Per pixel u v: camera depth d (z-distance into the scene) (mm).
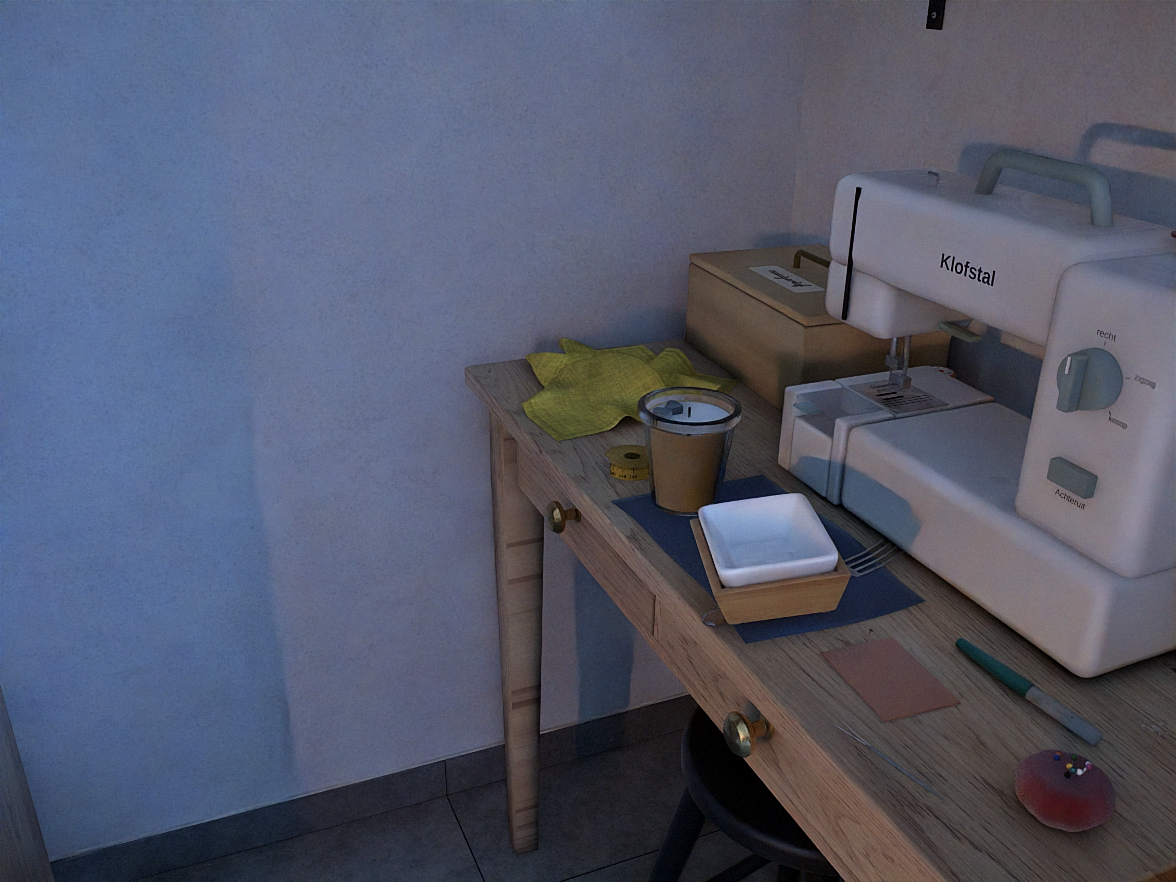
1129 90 962
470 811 1615
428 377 1368
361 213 1252
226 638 1396
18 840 1218
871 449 879
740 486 981
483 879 1495
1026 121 1080
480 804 1629
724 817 1002
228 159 1170
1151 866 565
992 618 787
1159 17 921
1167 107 929
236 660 1415
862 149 1329
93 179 1123
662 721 1767
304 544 1389
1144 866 565
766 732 781
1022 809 605
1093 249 689
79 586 1289
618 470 991
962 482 804
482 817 1604
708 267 1271
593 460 1032
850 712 685
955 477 812
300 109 1179
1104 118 992
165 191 1156
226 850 1517
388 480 1402
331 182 1224
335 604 1442
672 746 1758
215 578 1357
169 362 1229
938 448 861
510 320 1383
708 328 1294
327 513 1385
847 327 1102
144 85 1107
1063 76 1028
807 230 1465
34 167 1096
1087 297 668
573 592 1598
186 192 1165
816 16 1371
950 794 616
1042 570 720
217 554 1346
